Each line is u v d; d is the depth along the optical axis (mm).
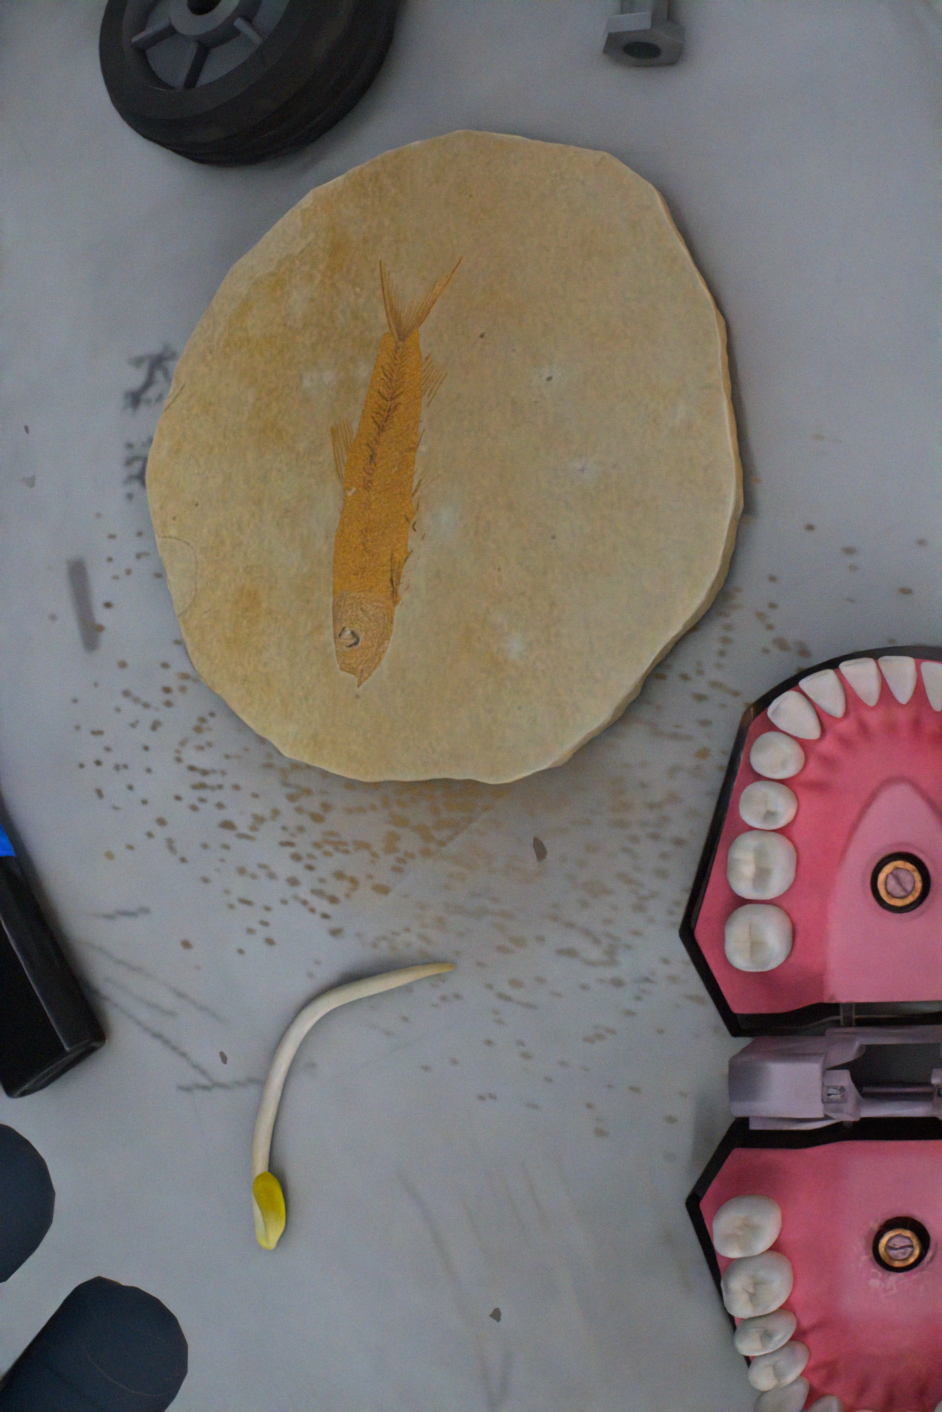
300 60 230
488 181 229
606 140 229
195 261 267
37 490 284
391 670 236
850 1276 196
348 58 236
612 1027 228
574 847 231
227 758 261
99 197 279
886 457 209
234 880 260
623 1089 227
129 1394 106
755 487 218
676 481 214
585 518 221
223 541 251
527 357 225
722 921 206
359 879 248
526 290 226
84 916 277
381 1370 246
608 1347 227
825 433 213
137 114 243
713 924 208
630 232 218
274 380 247
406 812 245
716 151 221
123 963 272
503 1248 236
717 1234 195
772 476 217
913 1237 191
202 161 256
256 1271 258
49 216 286
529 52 236
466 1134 239
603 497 220
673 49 218
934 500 206
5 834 283
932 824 193
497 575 227
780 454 217
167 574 257
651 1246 224
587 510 221
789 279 216
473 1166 238
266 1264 257
